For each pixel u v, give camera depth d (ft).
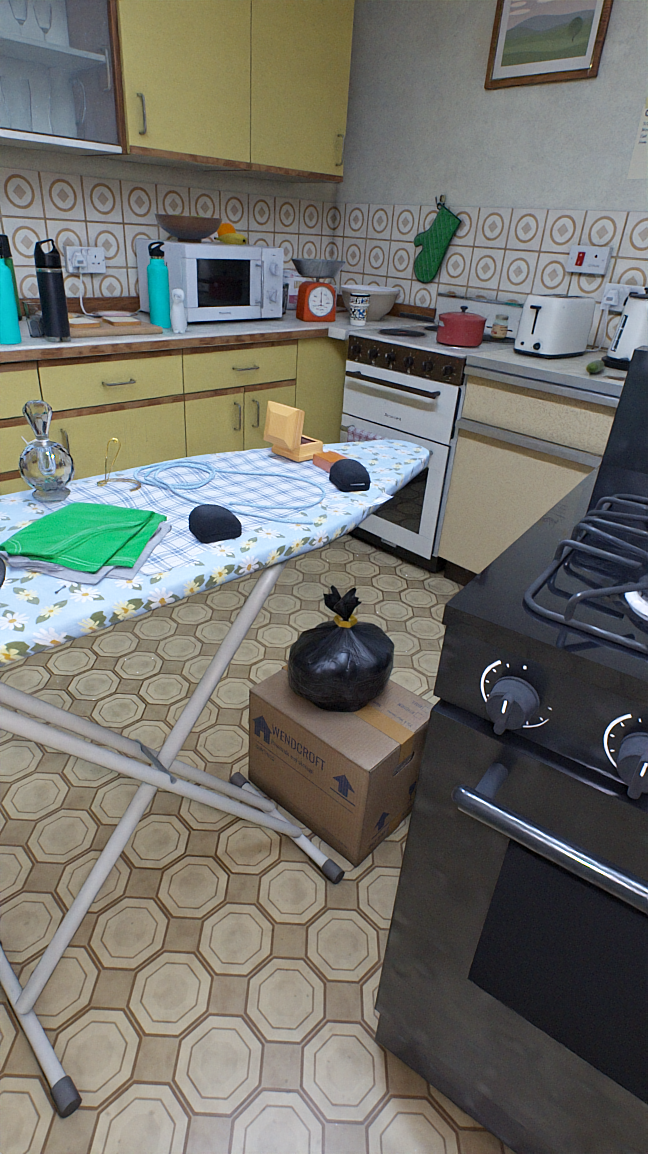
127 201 7.866
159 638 6.961
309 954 4.032
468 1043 2.876
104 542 2.492
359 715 4.585
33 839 4.649
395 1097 3.395
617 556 2.242
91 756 2.945
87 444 6.747
